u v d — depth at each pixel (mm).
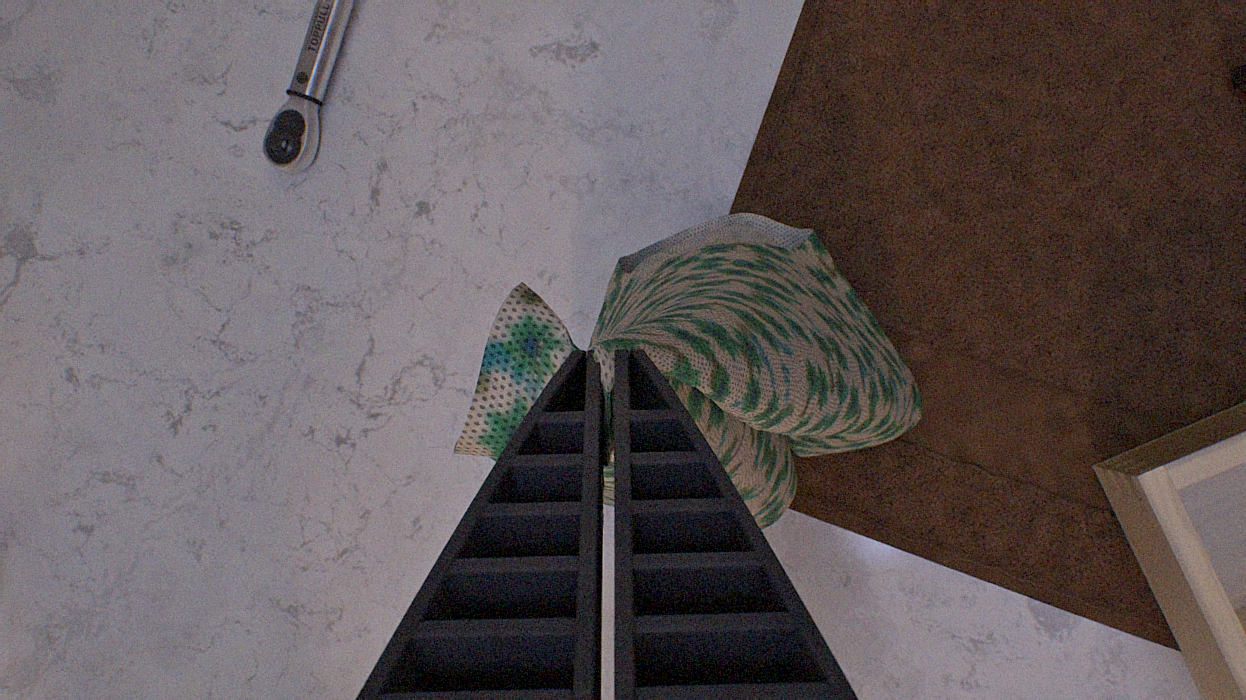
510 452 146
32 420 531
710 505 136
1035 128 459
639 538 138
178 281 523
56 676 520
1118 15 456
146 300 525
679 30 491
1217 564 430
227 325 518
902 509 458
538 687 123
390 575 496
